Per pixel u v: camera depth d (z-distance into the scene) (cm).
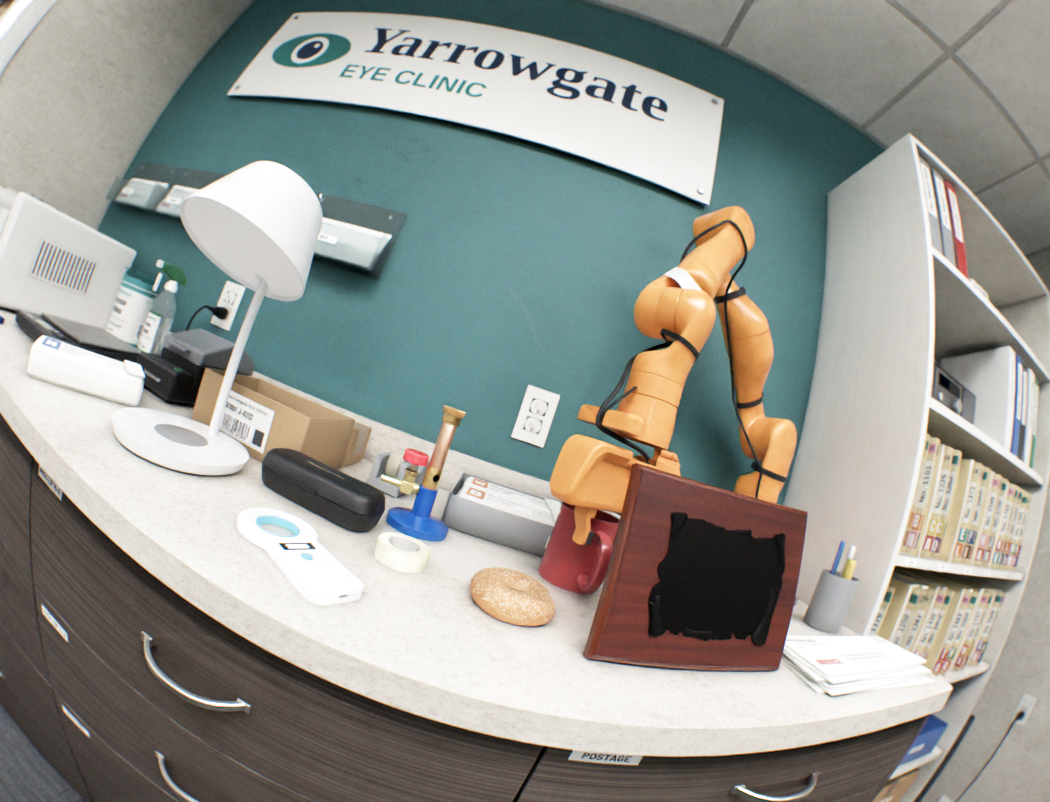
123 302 63.7
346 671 19.6
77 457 21.2
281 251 37.9
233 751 19.2
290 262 39.5
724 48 96.7
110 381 36.2
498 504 57.6
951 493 50.6
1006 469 58.0
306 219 40.7
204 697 19.8
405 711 21.3
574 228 87.1
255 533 27.9
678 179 87.9
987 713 44.9
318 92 86.4
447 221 85.7
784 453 66.6
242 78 86.4
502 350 83.1
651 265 87.1
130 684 18.9
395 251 84.3
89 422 28.0
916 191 56.9
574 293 85.3
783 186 92.7
